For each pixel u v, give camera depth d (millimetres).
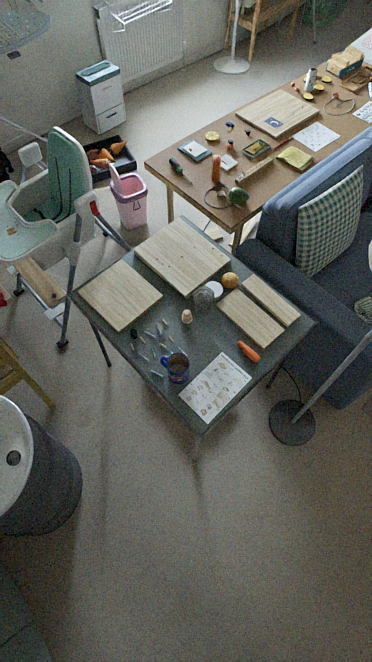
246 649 1571
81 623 1612
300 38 4117
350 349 1606
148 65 3410
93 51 3047
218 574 1709
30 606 1641
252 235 2678
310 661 1562
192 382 1392
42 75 2891
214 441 2002
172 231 1692
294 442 1980
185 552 1755
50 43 2785
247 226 2694
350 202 1705
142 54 3281
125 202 2445
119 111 3153
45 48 2781
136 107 3423
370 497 1862
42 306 2255
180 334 1487
